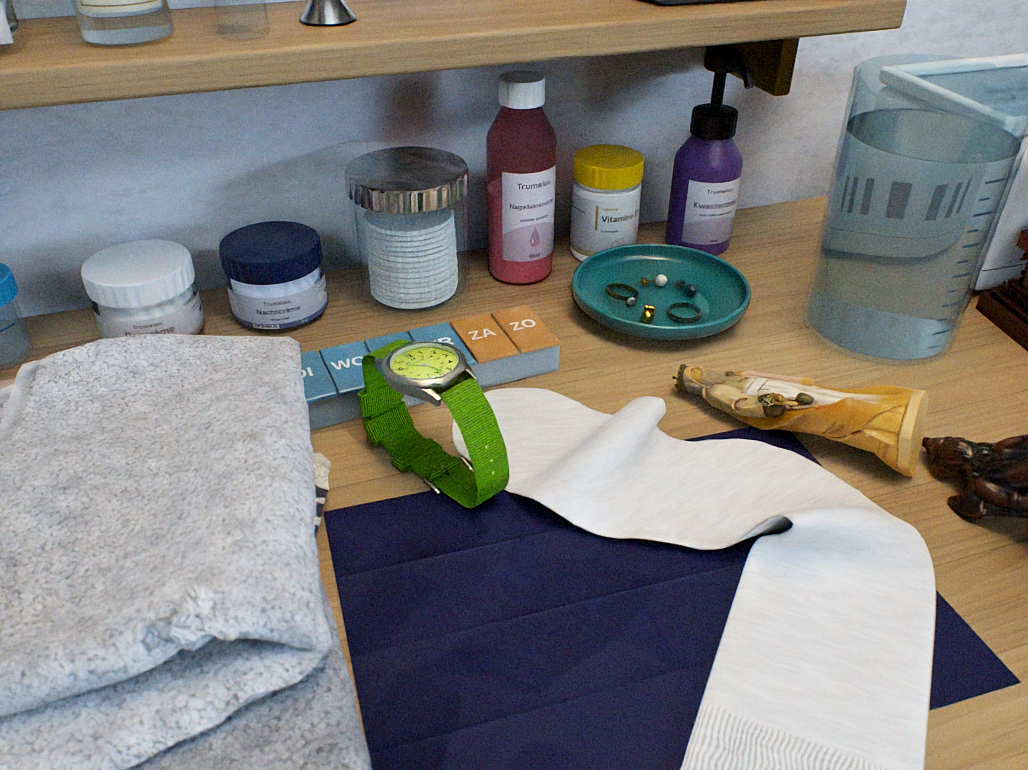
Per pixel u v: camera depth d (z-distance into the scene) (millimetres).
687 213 593
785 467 420
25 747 240
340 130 560
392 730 307
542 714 312
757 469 419
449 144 590
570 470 392
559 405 461
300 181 570
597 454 395
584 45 469
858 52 659
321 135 558
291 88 536
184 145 533
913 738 303
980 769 296
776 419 438
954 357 506
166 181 541
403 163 521
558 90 595
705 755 297
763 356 506
